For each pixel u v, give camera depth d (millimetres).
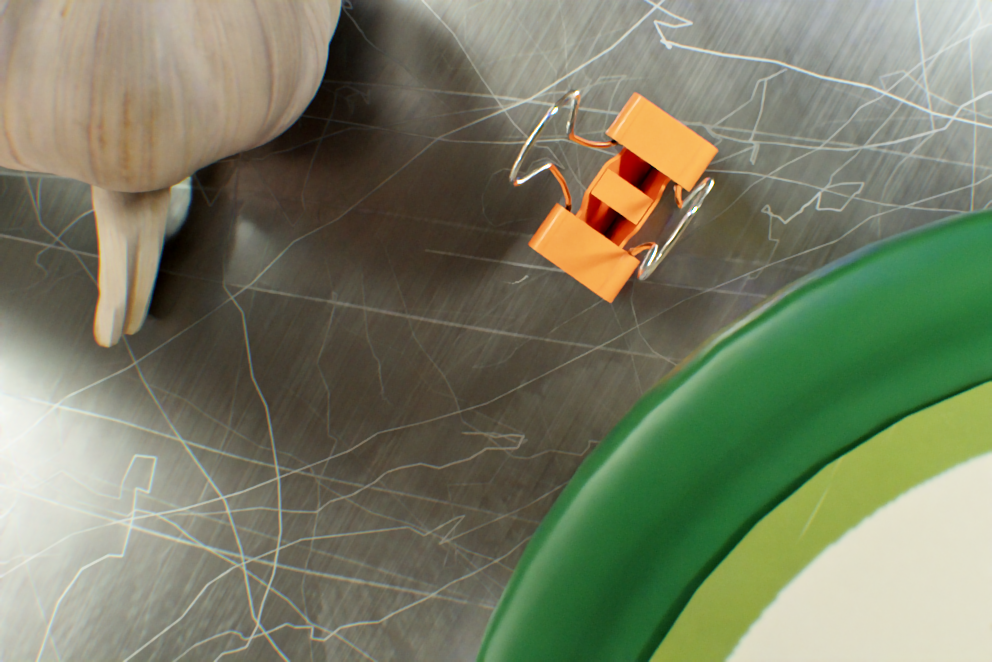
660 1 163
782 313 85
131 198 155
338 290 167
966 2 160
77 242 171
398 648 166
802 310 85
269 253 168
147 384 170
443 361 166
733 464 87
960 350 86
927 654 85
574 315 164
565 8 165
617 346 164
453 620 166
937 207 160
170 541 169
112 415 170
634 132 148
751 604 86
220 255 169
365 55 167
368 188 167
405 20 167
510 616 87
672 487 86
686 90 163
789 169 162
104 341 158
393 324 167
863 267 85
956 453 85
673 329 163
